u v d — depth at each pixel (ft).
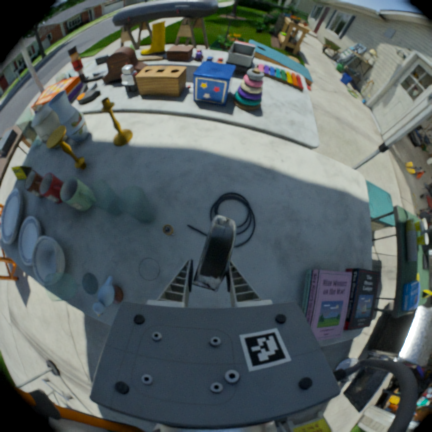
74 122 1.198
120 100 1.800
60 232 1.228
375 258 4.721
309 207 1.813
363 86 8.195
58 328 2.345
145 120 1.760
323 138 5.685
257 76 1.592
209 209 1.605
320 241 1.728
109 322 1.134
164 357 0.177
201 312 0.269
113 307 1.190
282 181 1.835
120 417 1.742
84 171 1.454
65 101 0.918
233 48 2.183
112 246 1.341
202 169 1.703
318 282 1.397
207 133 1.840
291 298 1.510
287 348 0.206
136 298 1.266
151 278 1.345
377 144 6.839
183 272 0.468
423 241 2.069
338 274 1.454
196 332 0.229
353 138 6.267
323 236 1.752
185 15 3.533
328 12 8.969
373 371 2.508
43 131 1.019
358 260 1.767
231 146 1.842
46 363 1.545
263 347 0.209
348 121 6.660
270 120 2.085
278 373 0.166
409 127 1.597
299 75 2.609
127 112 1.856
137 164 1.594
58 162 1.396
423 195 6.668
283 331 0.238
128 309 0.243
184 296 0.375
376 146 6.728
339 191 1.978
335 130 6.069
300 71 6.528
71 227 1.278
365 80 7.725
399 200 6.006
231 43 5.162
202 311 0.272
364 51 6.623
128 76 1.572
